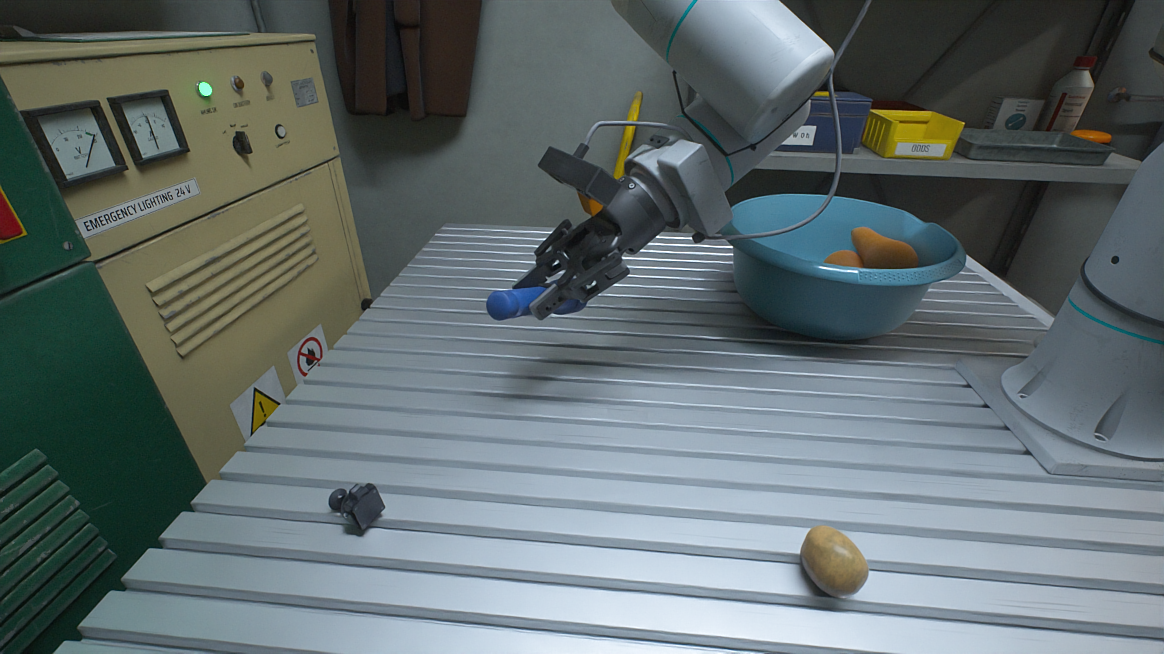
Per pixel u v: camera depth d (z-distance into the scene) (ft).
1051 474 1.691
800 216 2.844
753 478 1.666
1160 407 1.628
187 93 2.546
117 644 1.252
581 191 1.587
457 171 5.206
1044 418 1.806
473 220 5.451
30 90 1.907
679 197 1.739
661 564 1.403
